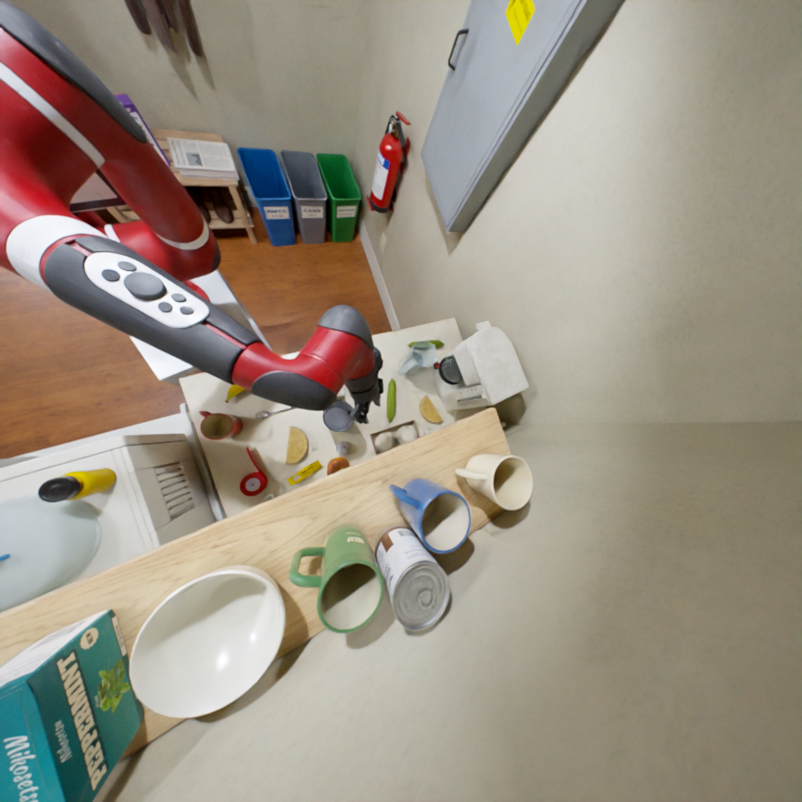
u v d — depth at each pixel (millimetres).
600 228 573
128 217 1324
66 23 865
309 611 317
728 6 357
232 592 287
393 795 166
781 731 140
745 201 394
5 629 230
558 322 733
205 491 756
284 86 1200
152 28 930
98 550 491
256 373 278
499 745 172
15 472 467
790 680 157
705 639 189
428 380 1025
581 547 312
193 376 744
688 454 427
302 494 331
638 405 615
